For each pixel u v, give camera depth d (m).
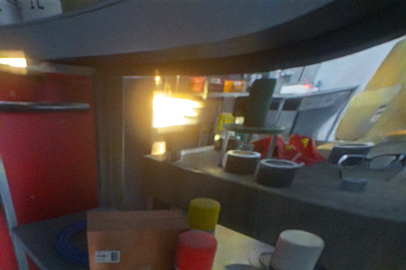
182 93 3.044
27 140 0.879
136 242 0.485
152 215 0.529
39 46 0.356
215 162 1.020
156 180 1.072
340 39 0.438
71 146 0.977
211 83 2.944
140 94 1.034
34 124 0.871
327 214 0.653
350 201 0.679
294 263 0.433
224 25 0.175
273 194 0.735
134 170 1.177
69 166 1.005
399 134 1.285
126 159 1.126
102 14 0.253
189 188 0.954
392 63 1.971
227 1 0.172
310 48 0.459
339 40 0.439
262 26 0.161
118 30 0.243
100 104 0.892
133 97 1.022
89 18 0.267
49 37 0.331
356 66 4.482
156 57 0.574
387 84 1.988
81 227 0.869
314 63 0.459
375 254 0.613
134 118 1.064
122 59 0.640
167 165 1.000
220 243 1.545
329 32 0.445
